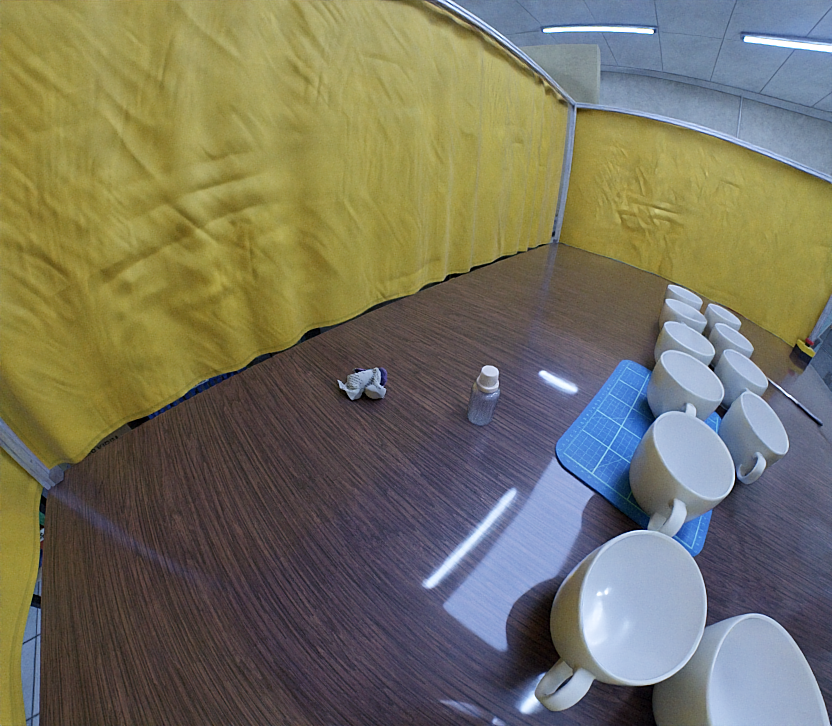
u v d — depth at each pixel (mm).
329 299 483
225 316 356
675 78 1423
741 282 633
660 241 849
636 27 950
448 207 601
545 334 491
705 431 196
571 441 293
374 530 222
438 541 214
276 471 266
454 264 726
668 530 142
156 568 154
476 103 492
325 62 265
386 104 374
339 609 163
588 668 77
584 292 673
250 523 216
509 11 1371
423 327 506
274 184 330
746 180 454
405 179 475
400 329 500
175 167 221
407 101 389
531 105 635
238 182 288
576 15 1145
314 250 425
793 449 199
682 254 793
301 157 336
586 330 508
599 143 825
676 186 695
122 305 240
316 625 150
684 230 745
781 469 184
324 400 356
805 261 367
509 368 410
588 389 369
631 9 773
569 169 957
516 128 654
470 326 510
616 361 423
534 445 296
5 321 110
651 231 852
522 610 159
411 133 429
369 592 177
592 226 1026
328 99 304
